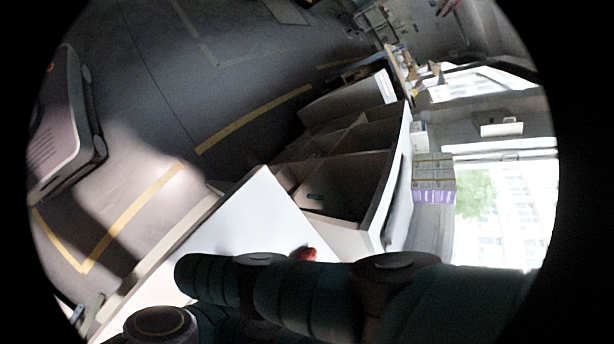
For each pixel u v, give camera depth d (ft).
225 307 0.190
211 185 1.648
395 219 0.853
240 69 3.017
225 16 2.608
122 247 1.482
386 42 13.089
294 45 4.107
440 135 2.467
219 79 2.728
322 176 1.788
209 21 2.375
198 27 2.242
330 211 1.872
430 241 1.236
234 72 2.931
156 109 1.987
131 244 1.610
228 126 2.899
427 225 1.408
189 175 2.422
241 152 3.078
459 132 2.085
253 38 3.182
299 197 1.561
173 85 2.141
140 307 0.248
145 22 1.413
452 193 1.120
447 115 2.482
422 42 10.089
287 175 2.514
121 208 1.576
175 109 2.220
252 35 3.157
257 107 3.314
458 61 5.448
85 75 0.780
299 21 4.339
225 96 2.837
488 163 1.406
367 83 2.322
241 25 2.927
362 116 2.581
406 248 1.447
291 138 3.904
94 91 1.093
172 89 2.140
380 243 0.845
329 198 1.862
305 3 4.311
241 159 3.076
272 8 3.542
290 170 2.555
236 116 3.006
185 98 2.323
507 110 1.026
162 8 1.544
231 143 2.945
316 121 3.794
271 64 3.552
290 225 0.679
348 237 0.903
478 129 1.614
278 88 3.685
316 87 4.627
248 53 3.120
